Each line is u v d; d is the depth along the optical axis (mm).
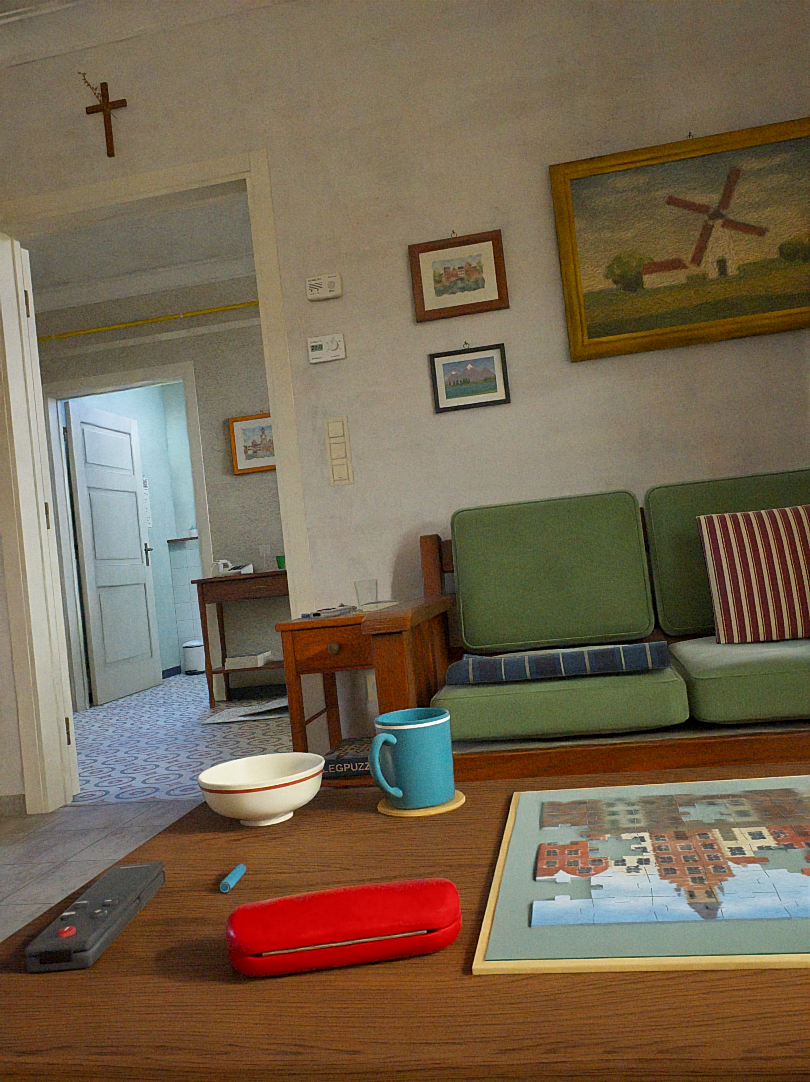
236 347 5539
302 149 2920
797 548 2200
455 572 2575
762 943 540
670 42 2704
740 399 2656
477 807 919
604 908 612
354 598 2872
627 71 2727
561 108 2764
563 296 2754
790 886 615
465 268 2802
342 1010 525
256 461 5494
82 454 6044
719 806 815
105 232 4909
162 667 7253
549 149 2769
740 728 1890
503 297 2770
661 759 1841
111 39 3040
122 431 6635
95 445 6236
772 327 2608
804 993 489
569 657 1909
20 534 3094
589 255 2720
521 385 2778
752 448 2648
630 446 2715
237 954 573
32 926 717
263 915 585
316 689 2885
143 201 3044
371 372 2869
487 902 665
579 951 555
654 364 2704
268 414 5472
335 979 566
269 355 2930
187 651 7298
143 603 6666
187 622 7555
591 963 540
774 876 635
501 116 2799
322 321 2901
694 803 827
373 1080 476
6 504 3101
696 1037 457
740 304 2637
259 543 5498
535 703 1905
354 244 2884
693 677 1877
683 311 2667
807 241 2603
